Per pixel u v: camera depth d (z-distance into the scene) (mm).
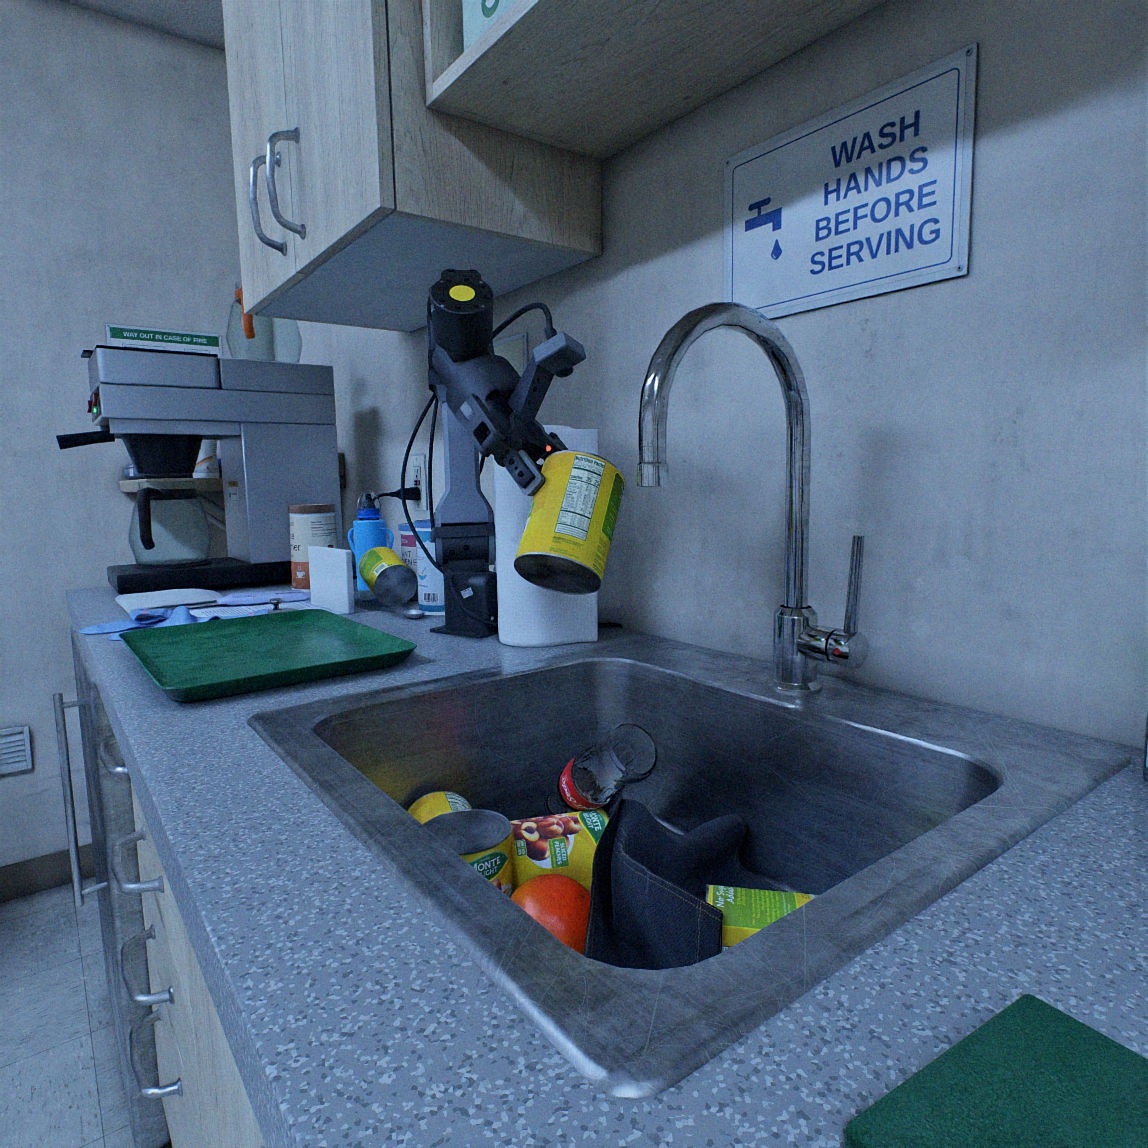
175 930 812
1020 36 586
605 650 901
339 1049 278
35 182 1918
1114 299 551
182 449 1450
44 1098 1357
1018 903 363
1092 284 562
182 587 1430
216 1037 633
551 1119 246
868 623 738
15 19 1867
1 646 1957
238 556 1583
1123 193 541
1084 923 346
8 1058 1454
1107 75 543
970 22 614
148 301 2092
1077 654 591
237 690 739
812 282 750
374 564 1262
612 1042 275
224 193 2184
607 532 614
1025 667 623
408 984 313
